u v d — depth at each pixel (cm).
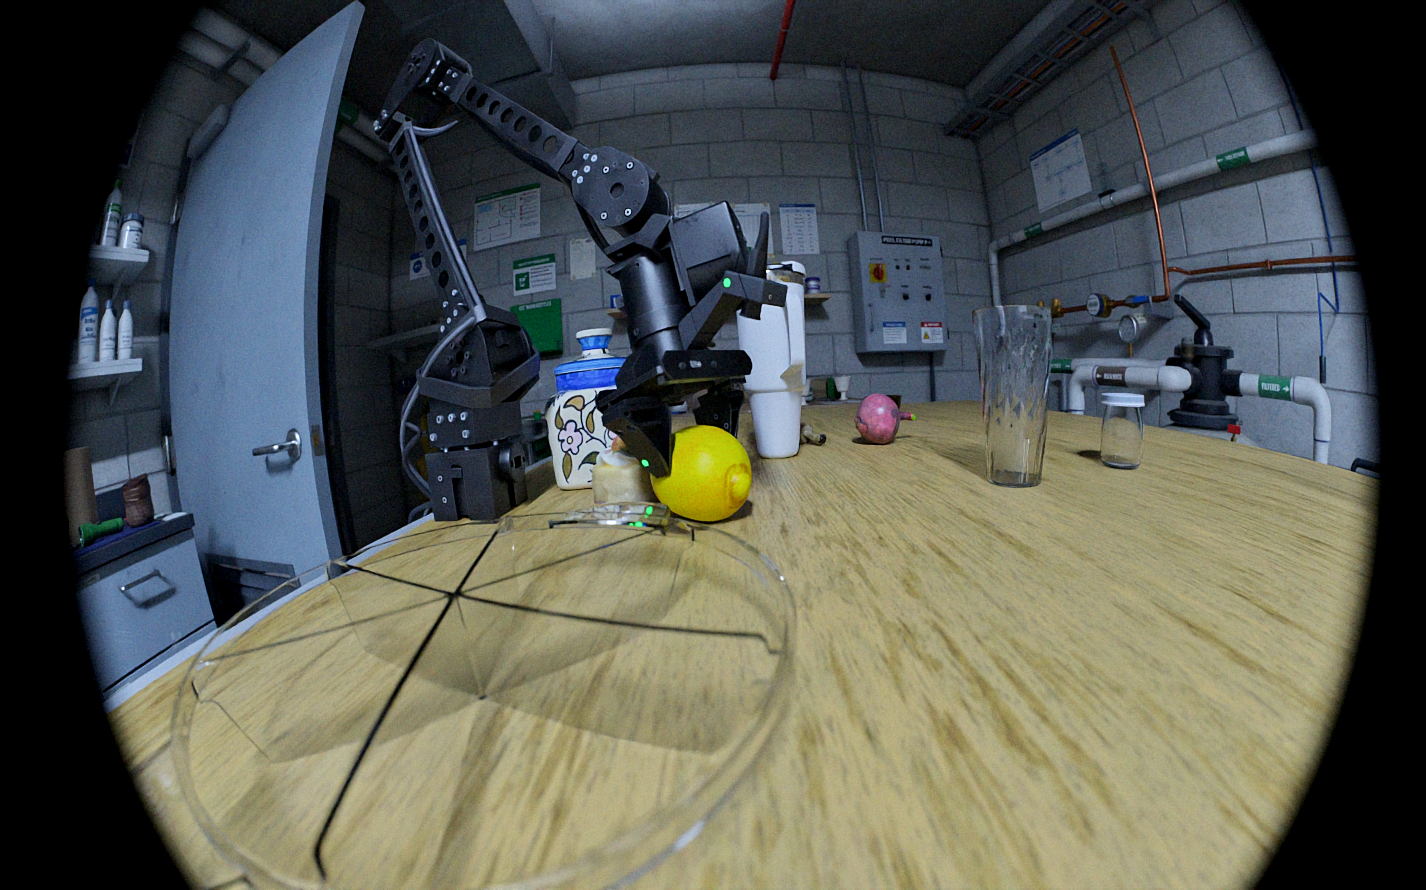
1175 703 9.1
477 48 126.3
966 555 25.7
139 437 54.4
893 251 210.6
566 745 13.4
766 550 30.8
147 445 58.4
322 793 8.5
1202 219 82.6
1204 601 13.2
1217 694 8.1
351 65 124.4
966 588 21.7
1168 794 6.2
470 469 41.7
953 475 45.8
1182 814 5.3
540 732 14.0
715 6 161.6
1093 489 34.0
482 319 38.8
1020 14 133.3
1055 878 6.0
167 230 55.8
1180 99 72.3
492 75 147.2
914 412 116.2
